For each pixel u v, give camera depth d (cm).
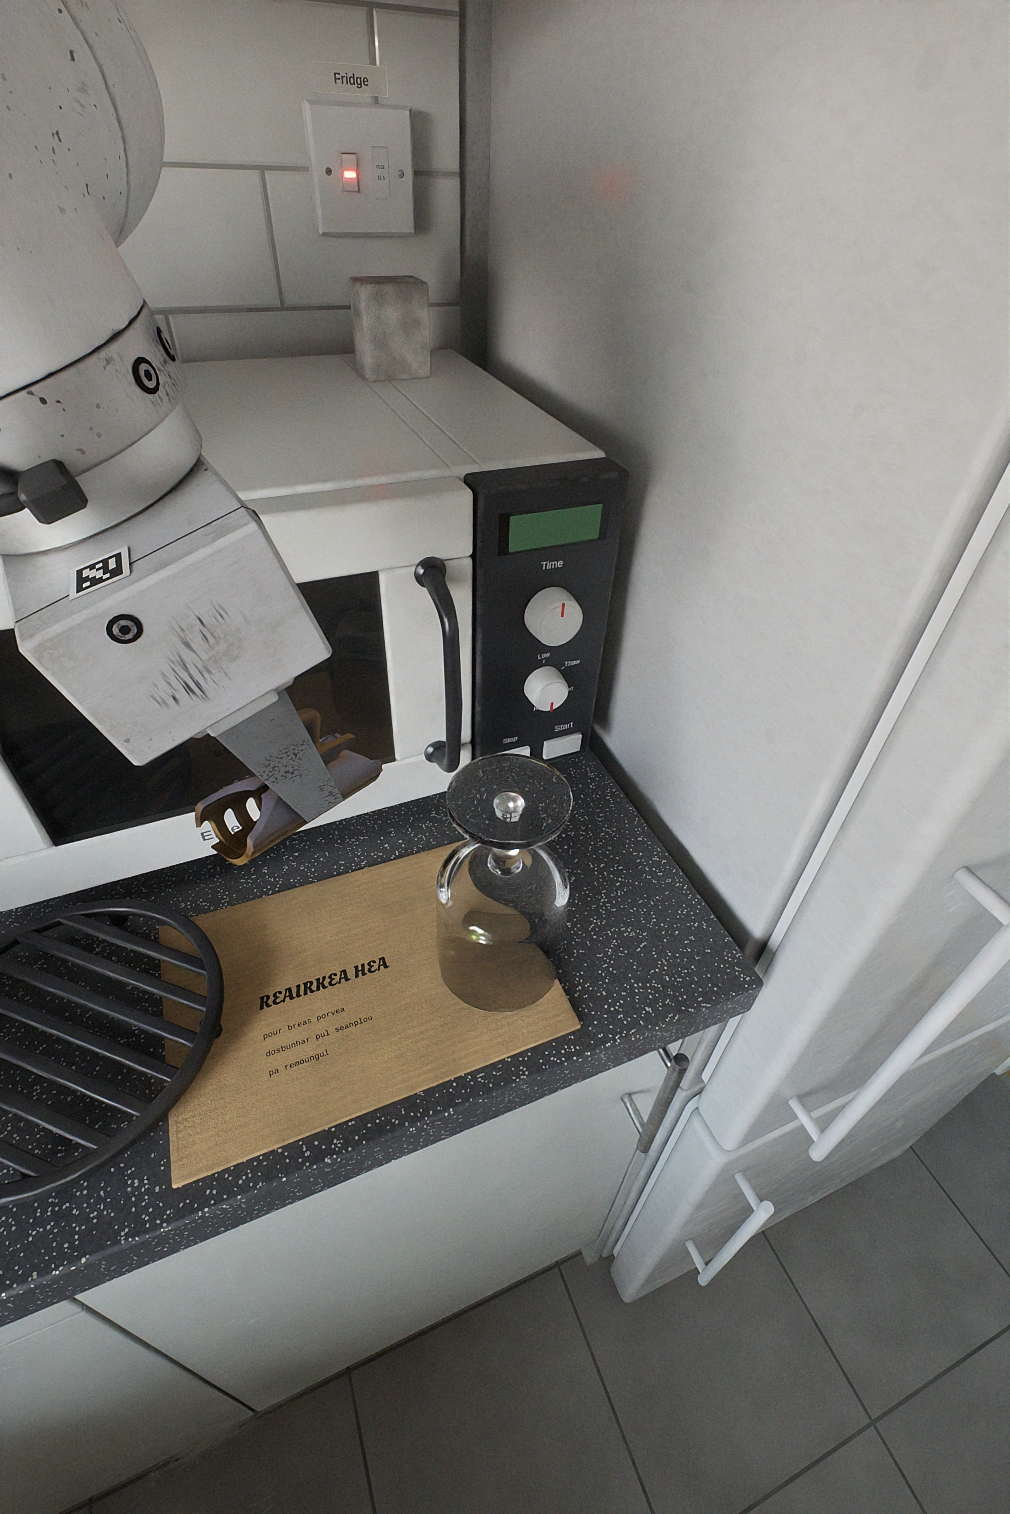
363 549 41.0
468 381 58.7
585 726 58.9
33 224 14.5
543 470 44.4
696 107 37.8
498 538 44.2
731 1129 60.4
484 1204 67.3
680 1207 74.6
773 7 32.2
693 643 49.2
